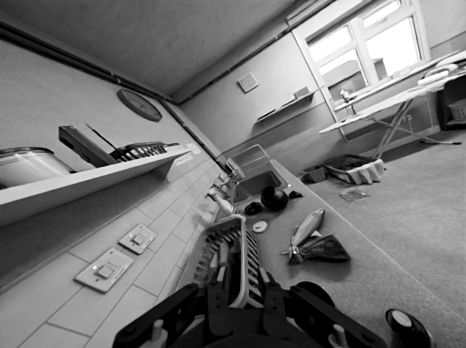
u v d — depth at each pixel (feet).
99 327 0.902
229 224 1.703
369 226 3.554
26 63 1.661
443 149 4.738
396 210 3.602
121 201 1.545
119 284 1.100
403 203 3.683
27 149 0.873
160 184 2.195
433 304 0.699
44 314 0.783
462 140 4.705
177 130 4.188
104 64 3.141
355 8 4.479
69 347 0.781
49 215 1.051
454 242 2.565
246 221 2.146
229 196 3.495
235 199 3.330
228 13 3.552
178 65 4.444
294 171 7.118
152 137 2.852
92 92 2.260
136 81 4.010
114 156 1.406
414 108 5.438
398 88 5.177
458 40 4.472
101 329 0.903
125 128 2.358
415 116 5.564
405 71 4.997
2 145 1.082
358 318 0.771
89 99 2.112
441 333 0.622
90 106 2.042
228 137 6.536
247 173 4.781
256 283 1.055
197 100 5.882
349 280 0.936
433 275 2.325
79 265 0.997
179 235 1.846
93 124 1.886
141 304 1.130
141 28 2.890
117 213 1.436
